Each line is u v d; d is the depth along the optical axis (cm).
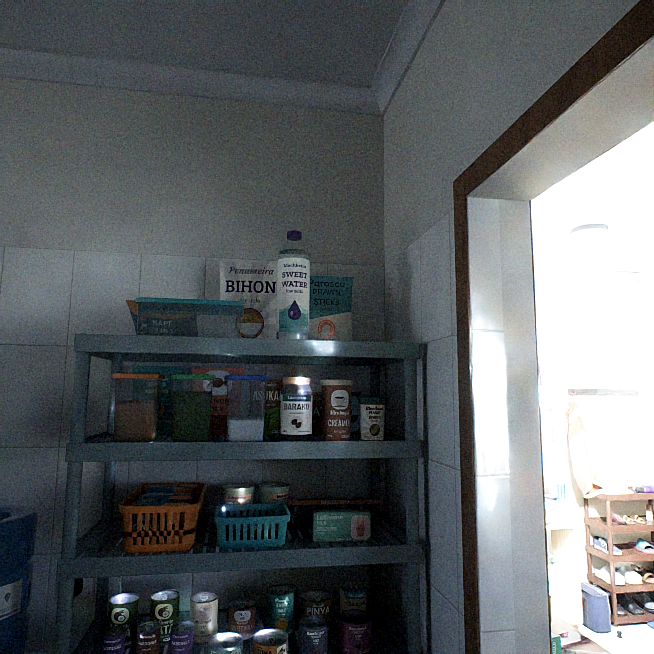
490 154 103.1
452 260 121.4
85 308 159.6
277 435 154.1
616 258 402.2
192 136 172.6
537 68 88.5
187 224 168.4
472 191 112.0
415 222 148.0
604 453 424.0
